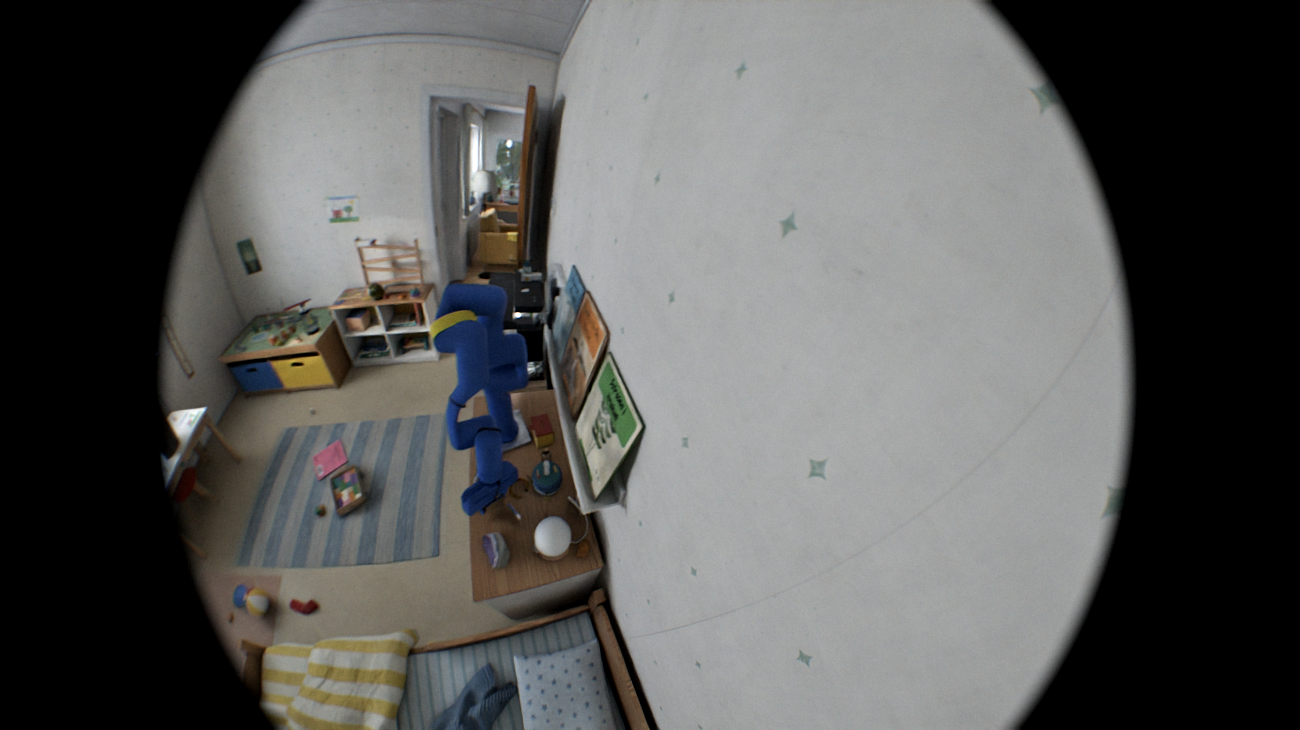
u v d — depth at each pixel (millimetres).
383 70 890
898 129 99
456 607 1009
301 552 774
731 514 272
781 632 203
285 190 913
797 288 187
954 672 71
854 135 124
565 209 1042
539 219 2132
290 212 1023
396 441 1505
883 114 103
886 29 77
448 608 990
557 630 878
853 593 147
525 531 777
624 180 466
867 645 129
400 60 910
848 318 154
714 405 290
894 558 124
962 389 95
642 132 385
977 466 86
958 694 62
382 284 1674
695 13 222
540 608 999
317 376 1416
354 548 958
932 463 109
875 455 141
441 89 1174
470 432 635
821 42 118
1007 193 58
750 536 246
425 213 1654
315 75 611
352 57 705
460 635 925
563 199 1088
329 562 838
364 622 755
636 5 354
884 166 114
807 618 180
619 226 501
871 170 121
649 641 522
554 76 1446
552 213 1326
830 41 112
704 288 290
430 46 952
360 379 1725
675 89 289
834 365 166
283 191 906
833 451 169
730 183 234
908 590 112
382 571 962
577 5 762
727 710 269
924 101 79
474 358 591
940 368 105
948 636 82
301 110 688
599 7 574
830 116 134
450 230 2921
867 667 124
